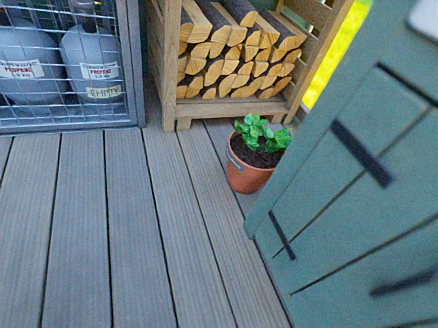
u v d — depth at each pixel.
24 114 0.891
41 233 0.634
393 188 0.306
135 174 0.826
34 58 0.761
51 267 0.588
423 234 0.280
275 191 0.574
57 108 0.944
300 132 0.464
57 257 0.605
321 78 2.463
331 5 1.061
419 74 0.267
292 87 1.171
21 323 0.508
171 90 0.851
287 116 1.199
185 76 1.013
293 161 0.495
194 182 0.861
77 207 0.703
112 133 0.931
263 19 1.019
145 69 1.249
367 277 0.359
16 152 0.781
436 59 0.251
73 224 0.668
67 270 0.591
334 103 0.380
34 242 0.616
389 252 0.322
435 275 0.240
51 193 0.714
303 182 0.466
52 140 0.845
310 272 0.483
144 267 0.634
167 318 0.570
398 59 0.285
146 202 0.764
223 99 1.111
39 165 0.767
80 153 0.834
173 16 0.669
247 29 0.940
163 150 0.931
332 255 0.420
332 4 1.056
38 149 0.807
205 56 0.918
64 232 0.648
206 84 1.018
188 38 0.825
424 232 0.279
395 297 0.322
